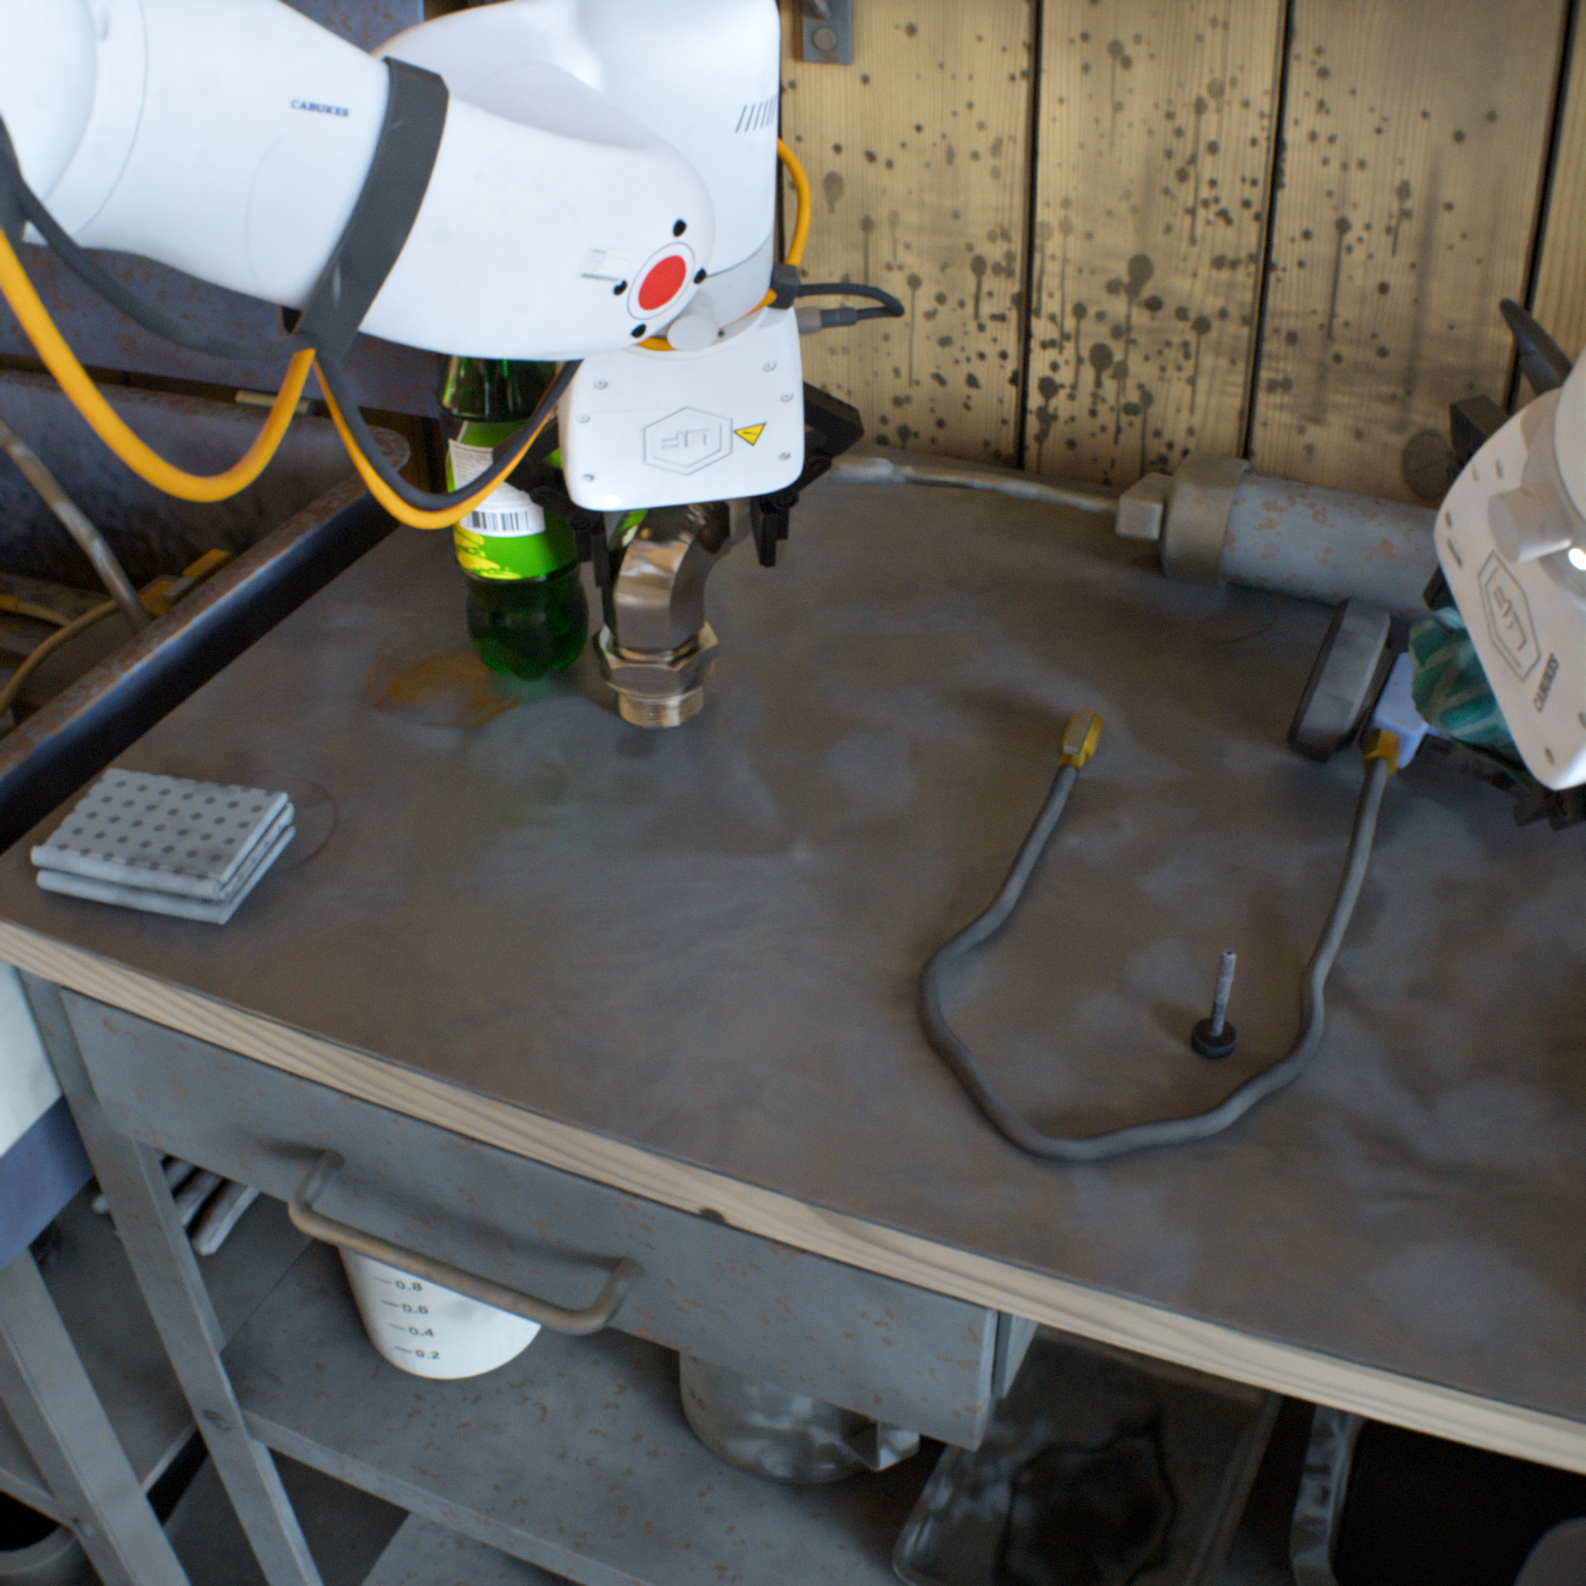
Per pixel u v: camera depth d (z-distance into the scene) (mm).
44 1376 1016
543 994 732
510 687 916
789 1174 652
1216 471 947
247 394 1209
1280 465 1064
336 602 989
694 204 562
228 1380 1018
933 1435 701
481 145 493
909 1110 677
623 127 558
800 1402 919
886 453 1123
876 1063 698
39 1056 866
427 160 483
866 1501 953
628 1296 731
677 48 588
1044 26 974
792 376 740
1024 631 950
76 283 1230
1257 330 1037
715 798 837
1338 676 804
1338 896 745
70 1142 988
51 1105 967
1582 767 529
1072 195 1024
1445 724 607
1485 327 966
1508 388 982
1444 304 969
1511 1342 578
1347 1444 918
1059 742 868
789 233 1112
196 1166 1353
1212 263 1010
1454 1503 918
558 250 524
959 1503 945
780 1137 667
